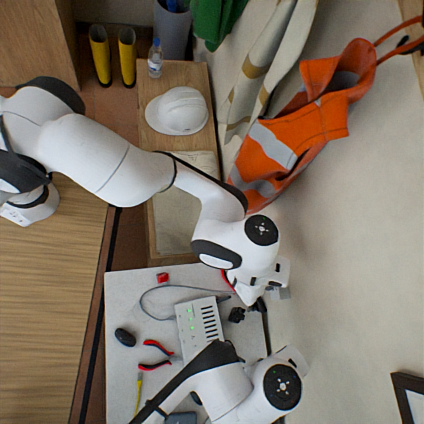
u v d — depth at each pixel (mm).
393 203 602
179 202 1529
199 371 647
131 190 599
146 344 1076
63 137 548
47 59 1761
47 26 1570
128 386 1048
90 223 1215
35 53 1716
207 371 646
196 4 1202
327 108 577
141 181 604
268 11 1063
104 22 2115
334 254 782
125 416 1027
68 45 1717
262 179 841
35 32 1596
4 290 1109
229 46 1459
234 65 1407
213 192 750
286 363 635
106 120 2059
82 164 562
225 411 624
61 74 1876
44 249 1163
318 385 894
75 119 562
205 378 643
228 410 623
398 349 615
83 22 2087
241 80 945
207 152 1571
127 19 2113
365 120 660
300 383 621
